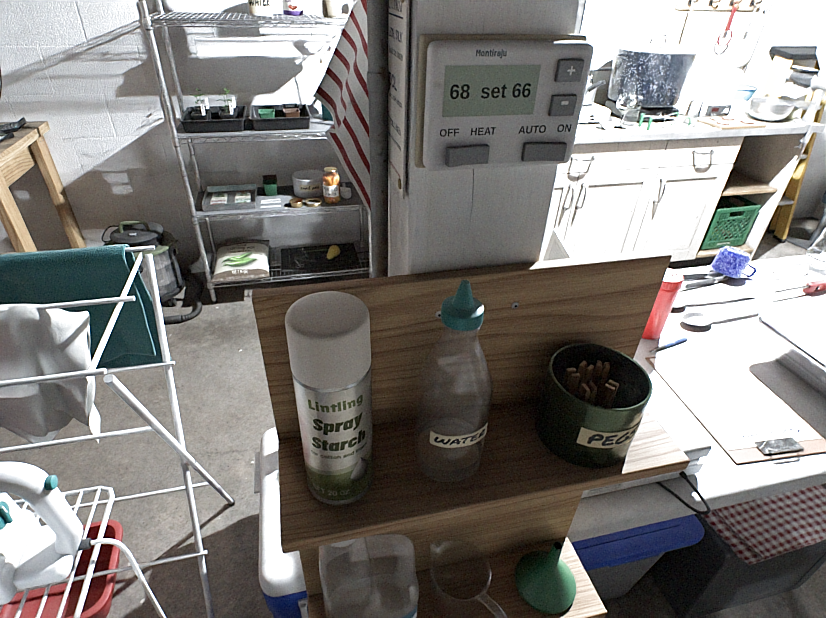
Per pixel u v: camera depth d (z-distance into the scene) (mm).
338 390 377
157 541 1573
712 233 3147
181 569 1502
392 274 542
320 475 437
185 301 2699
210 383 2174
